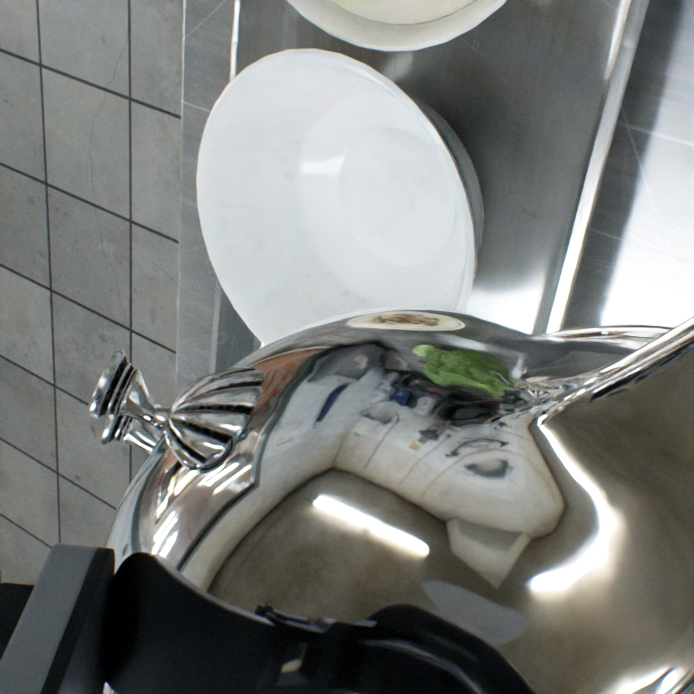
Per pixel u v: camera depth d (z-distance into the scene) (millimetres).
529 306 417
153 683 131
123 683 137
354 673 117
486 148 405
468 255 358
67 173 1862
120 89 1716
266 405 129
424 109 360
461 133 409
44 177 1902
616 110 351
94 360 1998
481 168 409
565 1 369
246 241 434
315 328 140
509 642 115
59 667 115
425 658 116
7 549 2418
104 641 138
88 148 1808
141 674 132
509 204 407
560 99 381
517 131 395
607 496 116
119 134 1753
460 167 360
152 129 1704
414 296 426
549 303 410
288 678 119
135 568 134
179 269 529
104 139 1778
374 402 123
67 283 1967
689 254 374
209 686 124
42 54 1796
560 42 374
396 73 417
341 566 116
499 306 425
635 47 341
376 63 421
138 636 132
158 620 129
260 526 121
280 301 435
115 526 146
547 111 386
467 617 115
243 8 427
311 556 117
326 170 435
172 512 131
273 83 394
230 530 123
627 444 116
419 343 129
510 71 389
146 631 131
